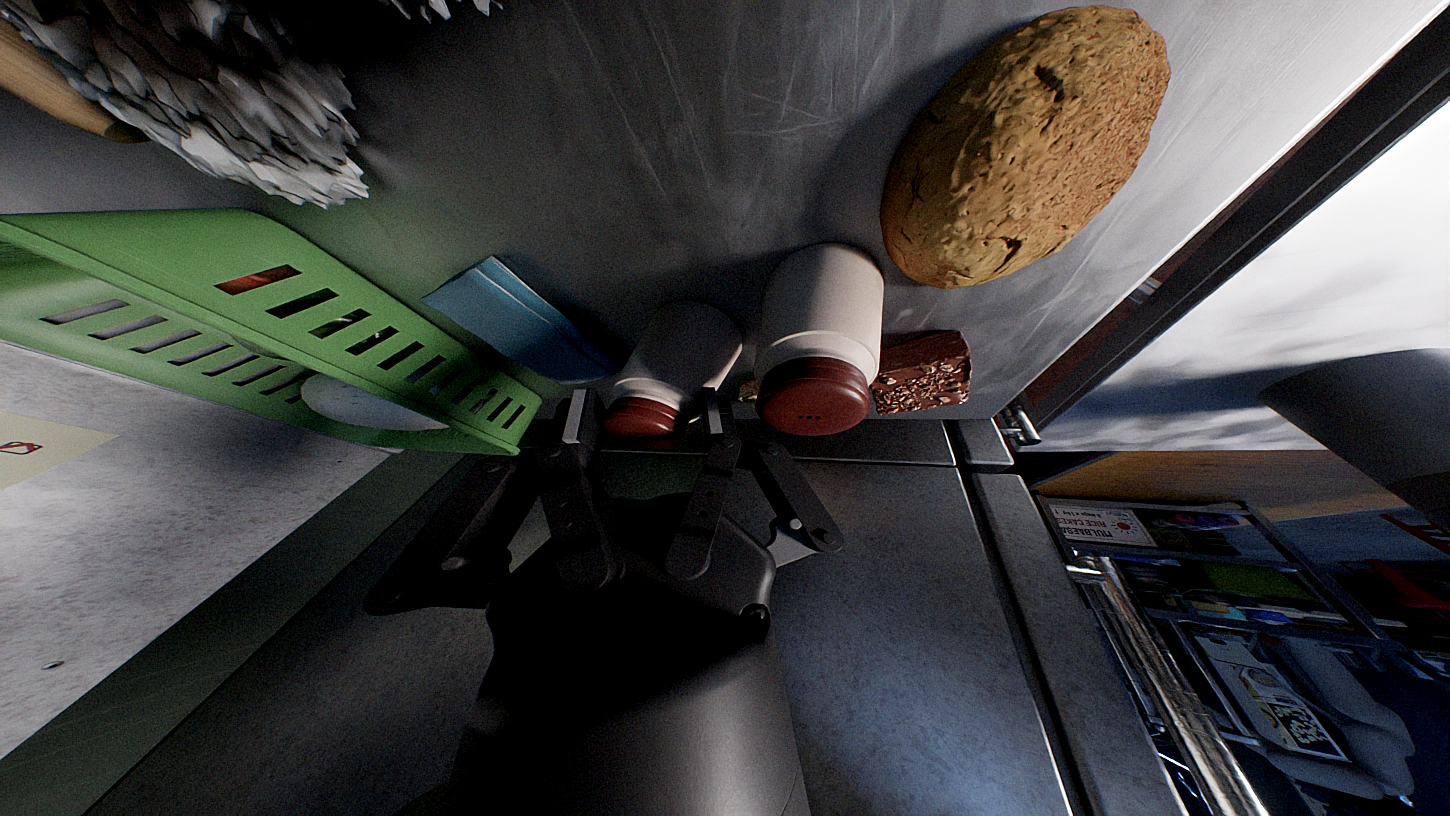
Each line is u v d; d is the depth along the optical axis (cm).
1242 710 158.2
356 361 17.0
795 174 10.3
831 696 18.3
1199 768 16.2
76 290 19.0
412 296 18.6
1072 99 6.8
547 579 7.8
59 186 14.8
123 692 23.2
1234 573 123.7
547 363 20.9
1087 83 6.7
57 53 6.8
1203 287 22.4
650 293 15.9
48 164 13.8
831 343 8.8
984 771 15.2
